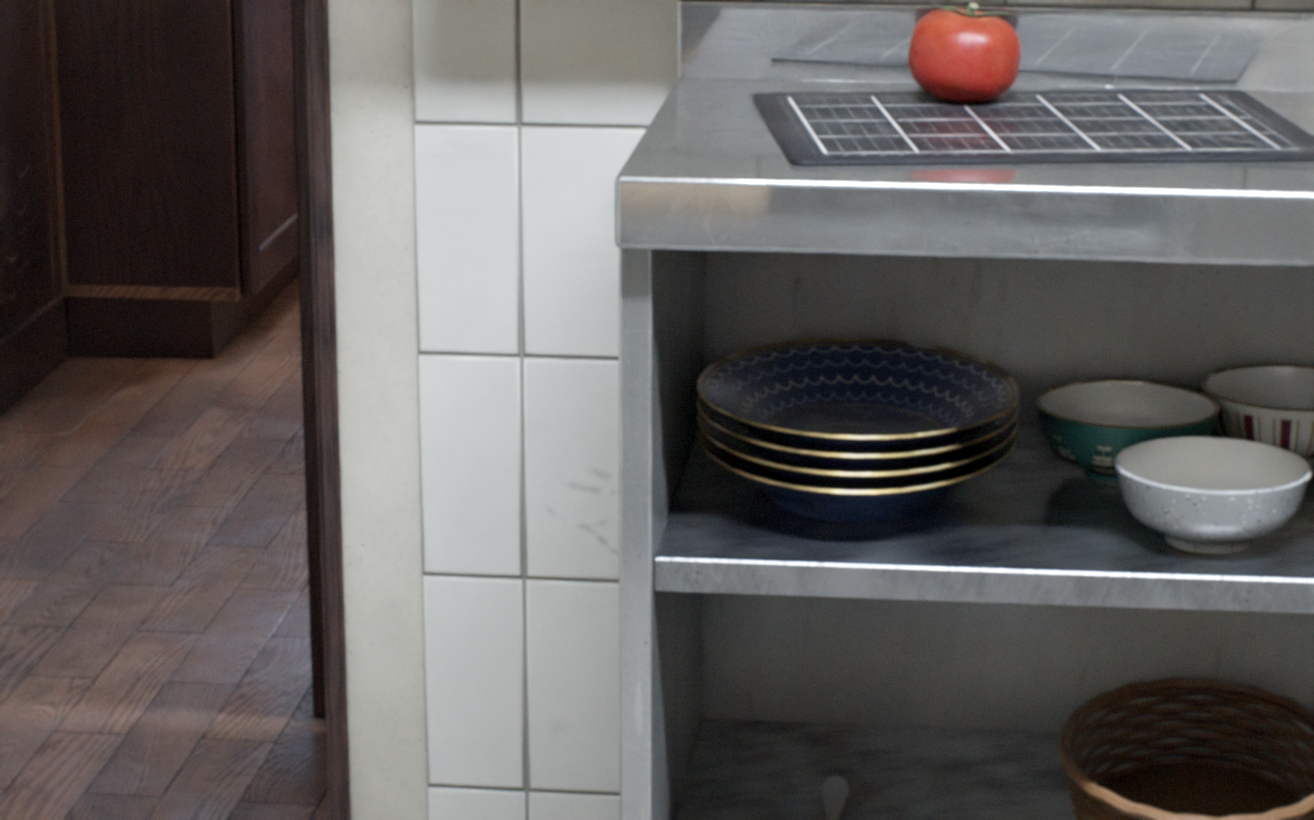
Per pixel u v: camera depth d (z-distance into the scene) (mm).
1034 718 1960
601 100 1897
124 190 4322
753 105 1774
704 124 1711
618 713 2005
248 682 3088
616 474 1961
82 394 4191
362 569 2003
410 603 2005
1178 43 1832
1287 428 1777
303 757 2890
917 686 1963
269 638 3220
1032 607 1940
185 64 4263
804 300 1903
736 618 1965
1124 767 1899
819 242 1559
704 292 1910
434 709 2019
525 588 1991
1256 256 1535
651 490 1628
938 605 1947
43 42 4225
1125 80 1842
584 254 1924
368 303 1954
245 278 4349
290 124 4585
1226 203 1530
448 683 2013
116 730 2956
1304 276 1863
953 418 1780
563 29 1888
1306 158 1605
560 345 1942
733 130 1692
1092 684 1949
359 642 2017
